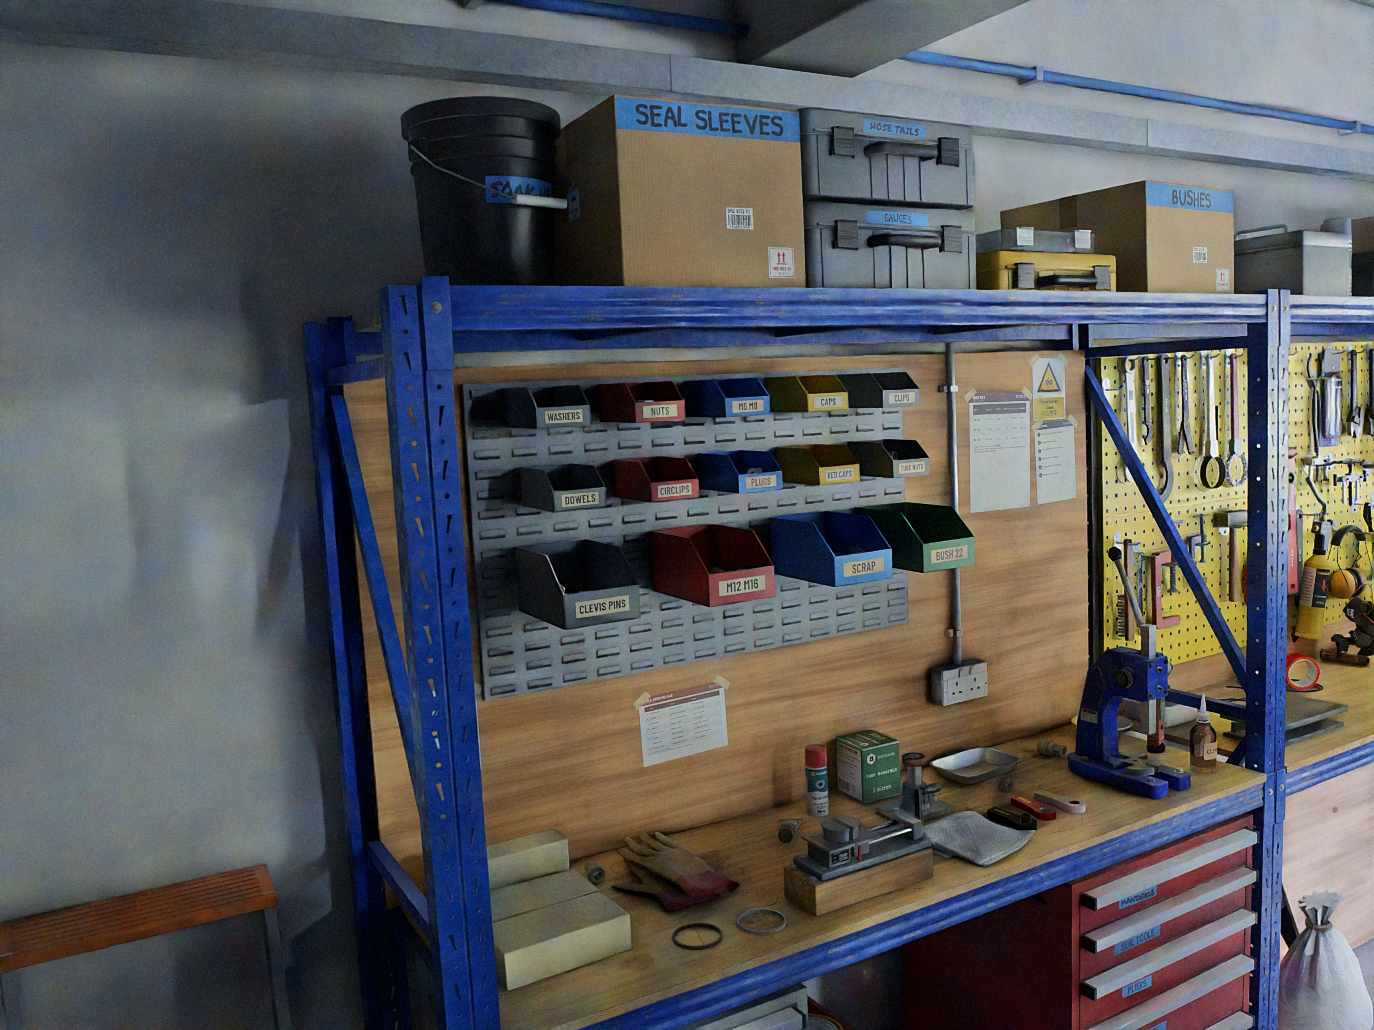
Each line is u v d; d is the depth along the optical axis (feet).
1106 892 7.365
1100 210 7.754
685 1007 5.778
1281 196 11.244
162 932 6.008
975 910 6.815
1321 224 10.538
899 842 6.803
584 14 7.148
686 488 6.932
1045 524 9.396
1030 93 9.365
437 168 5.372
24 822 5.958
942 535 8.158
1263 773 8.265
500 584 6.933
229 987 6.558
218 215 6.259
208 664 6.391
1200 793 7.946
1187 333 10.304
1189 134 10.074
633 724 7.520
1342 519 11.594
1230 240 7.983
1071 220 7.971
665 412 6.823
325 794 6.778
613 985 5.742
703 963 5.926
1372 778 12.110
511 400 6.729
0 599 5.838
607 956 6.031
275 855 6.649
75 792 6.078
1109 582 9.768
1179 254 7.675
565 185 6.122
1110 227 7.699
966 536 7.939
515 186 5.532
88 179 5.916
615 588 6.472
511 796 7.106
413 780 5.557
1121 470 9.751
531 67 6.879
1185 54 10.352
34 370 5.850
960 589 8.950
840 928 6.246
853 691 8.462
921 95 8.454
